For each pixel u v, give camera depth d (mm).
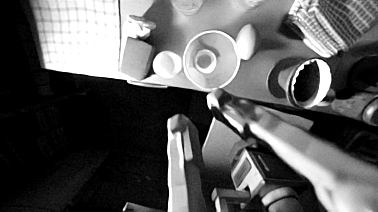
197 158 73
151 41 279
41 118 978
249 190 361
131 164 1623
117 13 252
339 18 195
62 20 253
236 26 266
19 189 827
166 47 285
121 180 1775
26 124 966
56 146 1152
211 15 258
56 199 823
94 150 1398
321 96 241
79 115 1323
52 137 1105
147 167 1640
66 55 286
